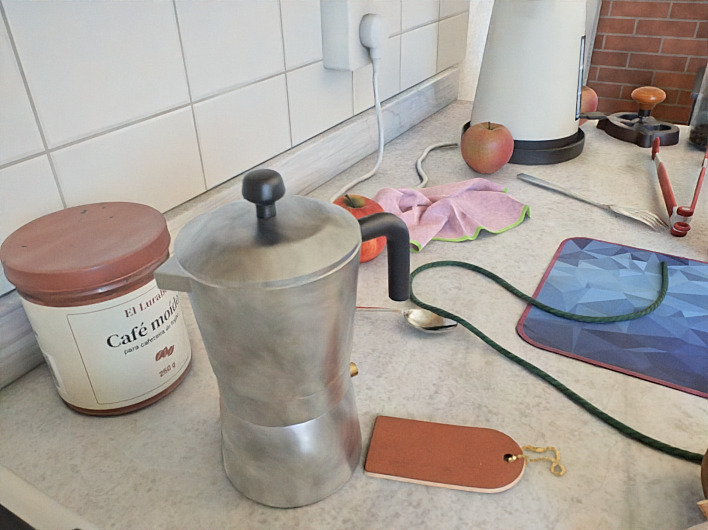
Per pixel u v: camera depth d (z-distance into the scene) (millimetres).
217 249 253
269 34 597
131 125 474
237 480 328
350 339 299
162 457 358
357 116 796
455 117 989
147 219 383
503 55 748
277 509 324
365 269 551
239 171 609
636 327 460
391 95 880
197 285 252
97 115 444
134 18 452
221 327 261
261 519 318
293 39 635
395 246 321
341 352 291
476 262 558
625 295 500
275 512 322
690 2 2153
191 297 266
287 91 648
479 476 334
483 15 1164
